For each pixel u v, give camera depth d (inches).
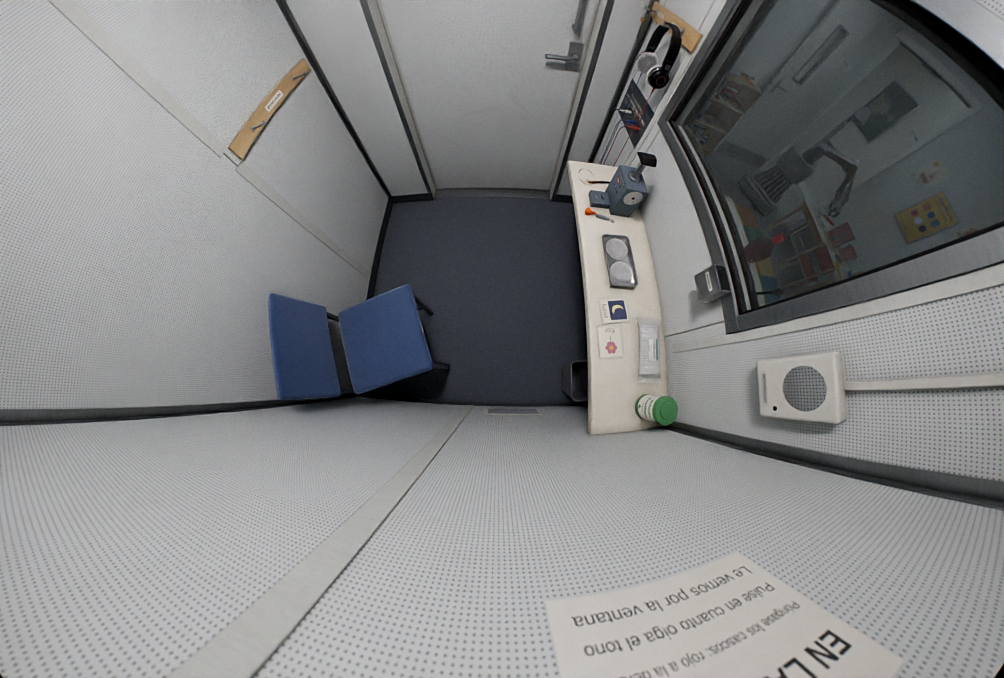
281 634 2.36
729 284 17.47
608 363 27.79
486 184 66.25
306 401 35.07
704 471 12.31
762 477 9.23
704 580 4.32
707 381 20.30
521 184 65.89
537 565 6.67
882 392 4.80
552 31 24.90
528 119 43.97
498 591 5.44
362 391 37.89
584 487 13.11
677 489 10.89
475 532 8.81
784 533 4.67
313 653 2.28
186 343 15.14
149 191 9.24
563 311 59.91
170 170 10.65
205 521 4.70
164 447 7.73
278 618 2.73
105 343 7.01
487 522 9.67
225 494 6.81
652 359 26.26
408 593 5.00
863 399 5.85
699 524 7.28
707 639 2.43
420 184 60.28
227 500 6.49
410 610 4.36
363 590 4.72
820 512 4.58
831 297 8.17
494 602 4.97
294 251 31.76
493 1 20.51
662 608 3.85
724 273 18.00
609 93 32.50
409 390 55.71
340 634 3.03
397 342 39.38
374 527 8.06
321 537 6.65
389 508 9.83
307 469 12.24
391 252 63.53
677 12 13.44
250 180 20.82
